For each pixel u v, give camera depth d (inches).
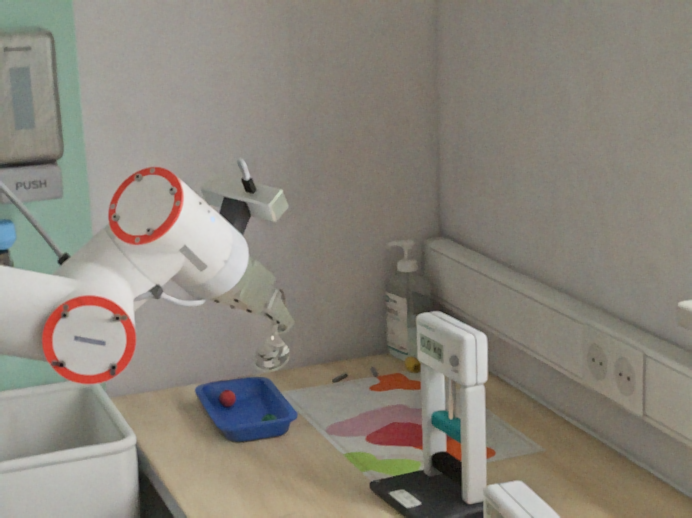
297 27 88.18
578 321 75.54
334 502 71.17
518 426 80.38
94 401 84.51
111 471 75.27
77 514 75.09
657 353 68.74
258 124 88.61
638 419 74.22
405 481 71.82
